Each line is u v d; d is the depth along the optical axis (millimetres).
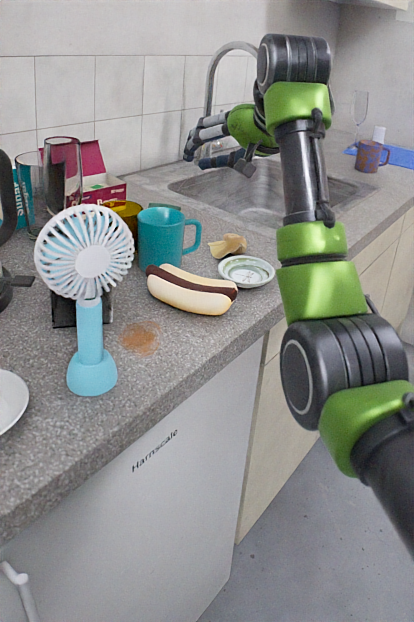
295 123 519
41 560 484
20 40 890
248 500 1054
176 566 806
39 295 690
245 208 1551
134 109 1190
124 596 672
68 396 519
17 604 466
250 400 866
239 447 890
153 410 535
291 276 476
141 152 1256
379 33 1952
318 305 455
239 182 1486
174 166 1336
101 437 474
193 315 700
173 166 1334
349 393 390
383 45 1955
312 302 456
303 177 510
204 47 1354
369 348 424
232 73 1491
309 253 480
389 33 1930
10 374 507
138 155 1249
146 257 778
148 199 1094
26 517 402
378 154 1514
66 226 467
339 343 422
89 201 946
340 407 379
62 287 466
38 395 513
